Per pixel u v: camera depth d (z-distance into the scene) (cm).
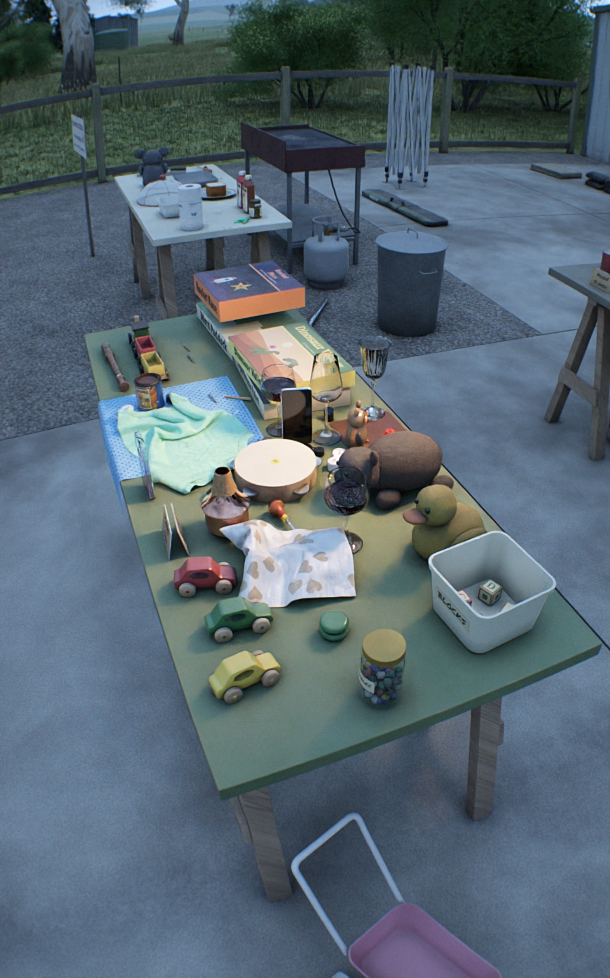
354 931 150.2
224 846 167.5
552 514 284.6
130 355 220.7
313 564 138.6
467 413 346.8
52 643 219.0
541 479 304.1
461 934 149.7
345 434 185.8
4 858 155.1
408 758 192.5
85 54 1627.2
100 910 148.1
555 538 272.5
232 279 226.8
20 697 200.0
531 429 337.2
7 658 211.9
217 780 104.5
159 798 177.4
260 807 140.9
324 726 114.0
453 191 730.1
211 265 500.3
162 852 164.3
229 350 212.1
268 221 346.8
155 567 143.0
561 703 208.7
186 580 135.4
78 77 1652.3
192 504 160.3
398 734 115.4
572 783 185.5
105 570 248.7
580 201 736.6
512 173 835.3
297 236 500.0
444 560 133.6
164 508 148.5
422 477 160.6
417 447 159.2
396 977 129.5
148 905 151.4
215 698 117.5
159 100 1380.2
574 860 165.8
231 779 104.8
